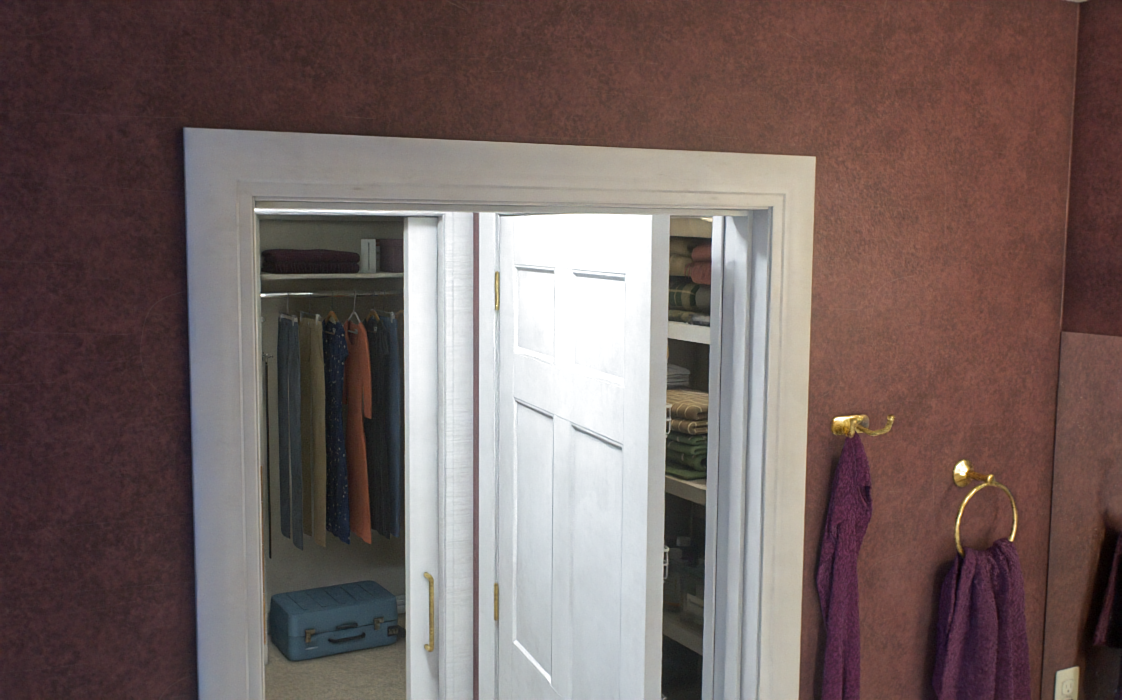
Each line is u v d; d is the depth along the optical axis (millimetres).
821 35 1947
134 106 1454
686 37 1823
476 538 3065
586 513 2362
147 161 1468
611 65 1766
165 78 1468
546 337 2559
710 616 2119
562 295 2454
